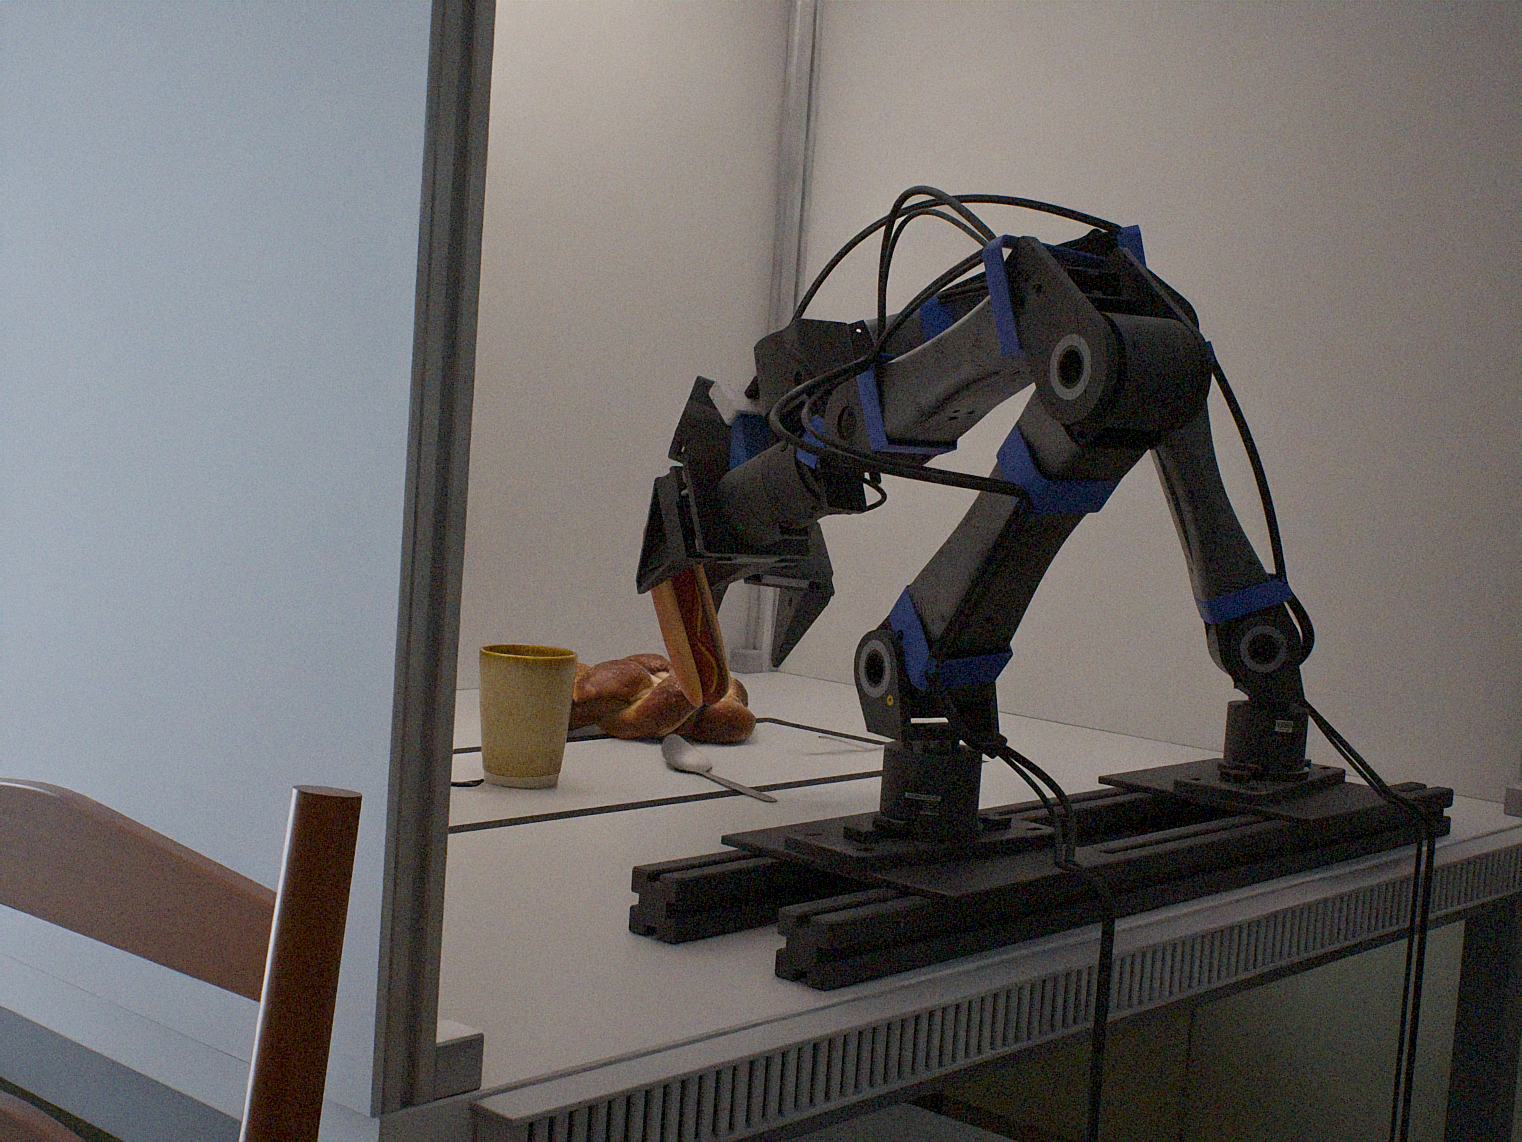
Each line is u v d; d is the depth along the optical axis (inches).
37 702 43.87
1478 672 78.47
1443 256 79.16
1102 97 89.06
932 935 49.59
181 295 40.11
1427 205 79.55
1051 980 50.15
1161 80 87.15
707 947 49.59
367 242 36.29
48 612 43.53
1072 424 47.57
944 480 48.23
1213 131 85.57
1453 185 78.87
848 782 72.83
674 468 60.53
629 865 57.65
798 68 98.78
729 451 65.57
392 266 35.84
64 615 43.11
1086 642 89.96
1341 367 81.97
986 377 50.97
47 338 43.41
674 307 95.49
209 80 39.40
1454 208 78.85
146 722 41.12
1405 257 80.17
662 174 94.05
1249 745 65.88
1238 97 84.79
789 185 99.60
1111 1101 107.59
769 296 100.17
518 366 88.93
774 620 101.22
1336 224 82.03
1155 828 65.47
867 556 97.91
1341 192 81.88
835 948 46.96
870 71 97.41
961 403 52.25
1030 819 60.22
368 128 36.23
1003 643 52.68
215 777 39.57
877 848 51.41
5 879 34.96
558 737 67.89
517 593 90.22
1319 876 62.75
